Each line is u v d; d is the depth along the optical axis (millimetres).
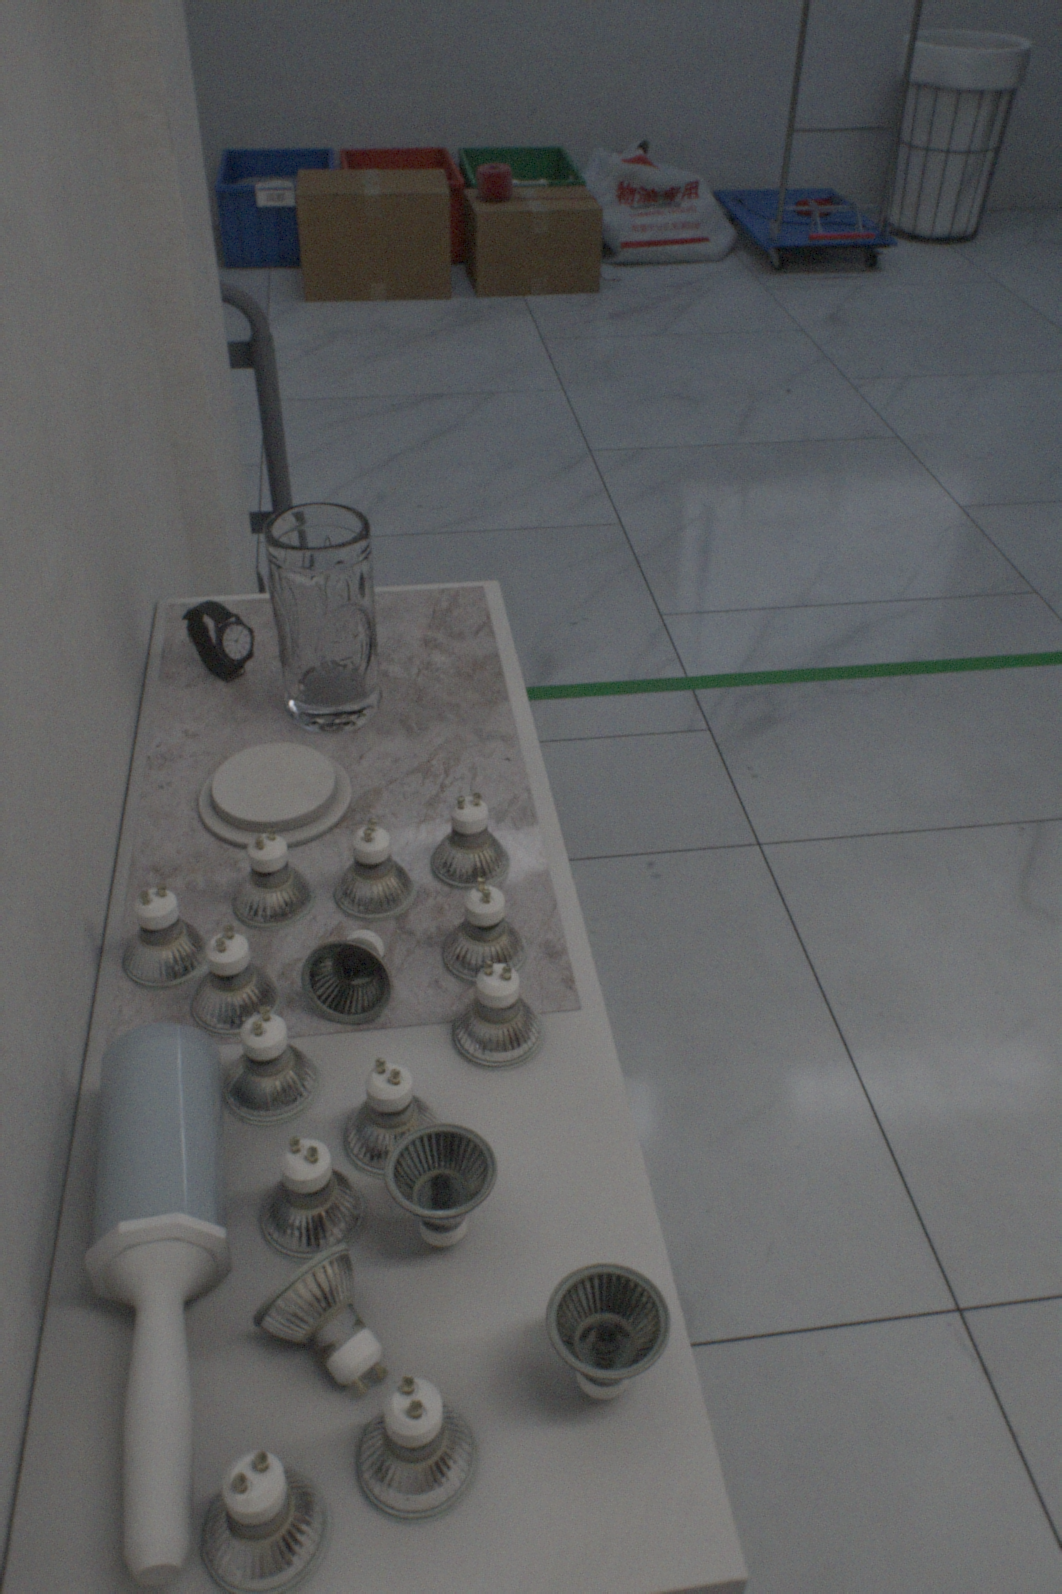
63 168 828
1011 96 4472
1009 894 1997
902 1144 1630
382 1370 550
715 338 3909
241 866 813
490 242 4067
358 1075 686
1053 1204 1566
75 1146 648
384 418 3390
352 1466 529
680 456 3238
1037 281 4405
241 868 811
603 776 2210
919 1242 1522
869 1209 1555
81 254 866
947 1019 1794
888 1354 1414
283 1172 588
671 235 4425
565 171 4606
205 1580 495
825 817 2135
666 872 2022
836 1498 1295
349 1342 546
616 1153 651
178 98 1163
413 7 4415
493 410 3445
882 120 4856
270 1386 555
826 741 2301
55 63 828
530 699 2387
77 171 874
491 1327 577
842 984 1842
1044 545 2901
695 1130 1641
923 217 4685
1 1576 500
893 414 3474
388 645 1018
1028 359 3818
